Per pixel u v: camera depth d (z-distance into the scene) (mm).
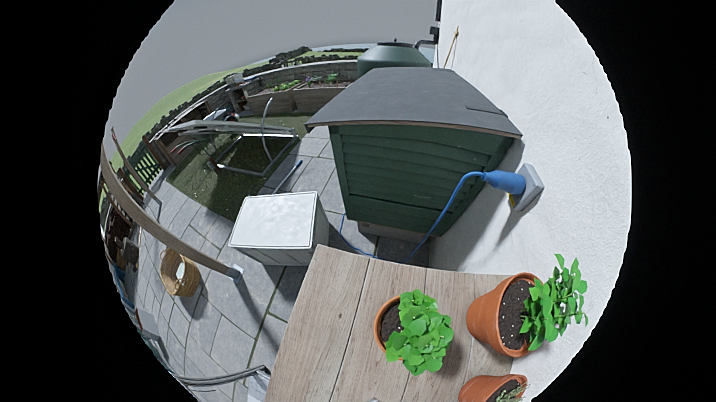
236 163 1976
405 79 795
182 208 1429
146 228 317
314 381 175
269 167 1816
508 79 380
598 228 79
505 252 363
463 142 451
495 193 485
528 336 113
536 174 279
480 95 554
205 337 583
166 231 448
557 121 197
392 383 175
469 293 284
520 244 308
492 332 142
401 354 122
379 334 192
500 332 138
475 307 232
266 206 967
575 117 135
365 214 954
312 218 911
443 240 926
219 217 1371
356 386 173
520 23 199
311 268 340
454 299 281
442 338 125
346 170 697
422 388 159
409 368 113
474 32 570
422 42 1521
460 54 850
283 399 129
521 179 300
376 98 584
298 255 929
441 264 859
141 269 670
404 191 723
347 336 246
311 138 2254
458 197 647
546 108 228
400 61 1309
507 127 356
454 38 891
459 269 628
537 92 250
